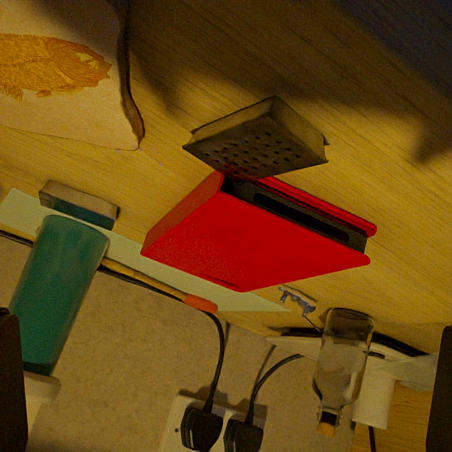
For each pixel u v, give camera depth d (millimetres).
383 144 176
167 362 641
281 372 733
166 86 181
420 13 141
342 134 178
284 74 156
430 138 165
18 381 94
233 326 699
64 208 332
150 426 619
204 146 192
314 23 133
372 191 211
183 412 635
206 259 319
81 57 163
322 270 270
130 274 504
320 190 224
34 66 177
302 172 213
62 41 158
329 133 180
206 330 676
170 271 469
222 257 304
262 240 252
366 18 129
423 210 214
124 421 603
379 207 223
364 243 241
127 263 491
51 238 386
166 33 154
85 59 163
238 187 220
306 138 172
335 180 211
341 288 362
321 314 462
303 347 565
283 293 398
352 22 129
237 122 175
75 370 580
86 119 204
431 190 196
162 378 635
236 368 694
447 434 92
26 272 382
